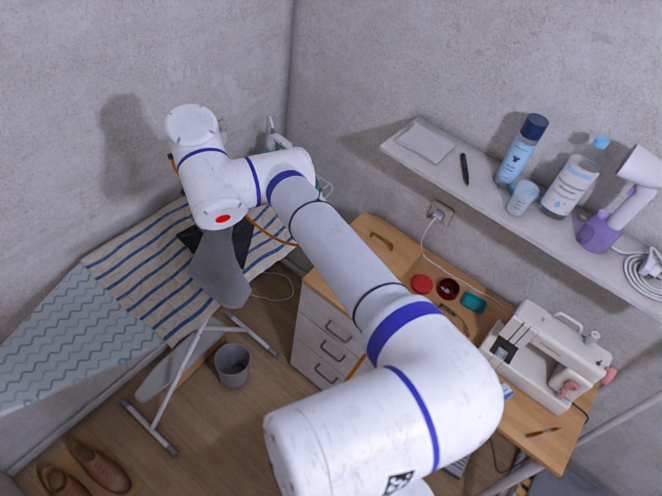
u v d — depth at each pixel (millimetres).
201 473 1914
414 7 1320
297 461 423
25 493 1787
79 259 1404
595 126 1199
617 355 1562
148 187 1523
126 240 1465
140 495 1836
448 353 523
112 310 1314
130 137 1349
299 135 1936
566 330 1376
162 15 1207
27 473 1828
